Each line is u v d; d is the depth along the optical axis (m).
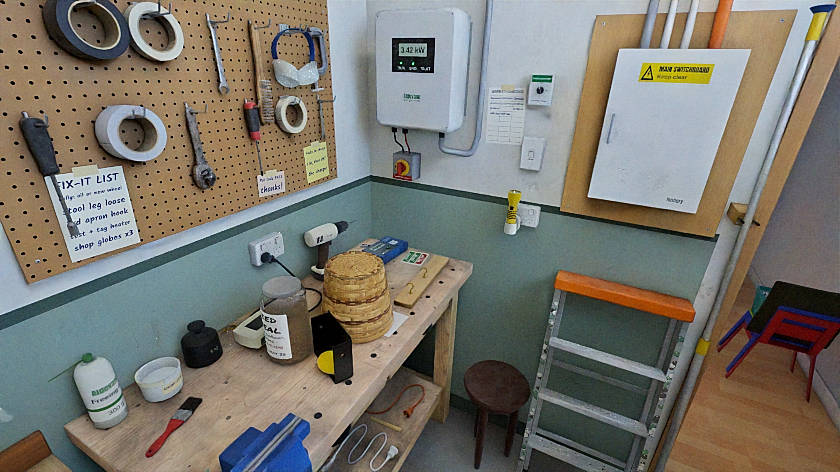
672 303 1.278
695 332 1.367
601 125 1.263
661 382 1.352
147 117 0.825
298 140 1.306
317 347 1.115
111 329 0.922
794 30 0.999
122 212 0.869
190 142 0.976
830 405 2.082
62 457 0.885
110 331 0.921
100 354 0.912
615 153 1.183
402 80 1.378
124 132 0.841
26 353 0.787
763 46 1.024
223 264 1.167
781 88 1.048
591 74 1.226
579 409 1.466
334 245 1.649
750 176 1.144
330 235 1.449
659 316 1.405
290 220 1.382
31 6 0.675
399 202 1.762
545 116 1.348
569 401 1.500
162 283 1.010
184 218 1.004
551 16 1.236
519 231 1.541
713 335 1.327
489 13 1.294
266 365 1.063
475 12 1.336
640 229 1.333
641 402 1.554
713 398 2.167
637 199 1.199
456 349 1.911
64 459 0.890
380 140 1.694
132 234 0.898
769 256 3.224
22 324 0.771
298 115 1.263
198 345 1.023
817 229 2.616
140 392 0.964
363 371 1.053
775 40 1.009
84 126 0.776
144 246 0.951
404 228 1.800
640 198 1.194
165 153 0.928
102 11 0.732
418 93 1.367
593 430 1.706
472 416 2.006
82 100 0.765
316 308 1.320
